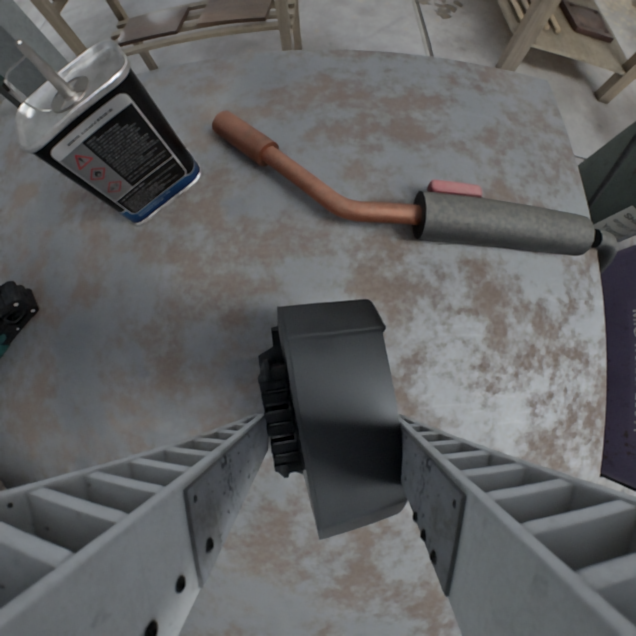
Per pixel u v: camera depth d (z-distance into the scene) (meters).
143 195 0.178
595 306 0.182
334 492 0.077
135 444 0.185
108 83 0.098
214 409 0.186
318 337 0.084
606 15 1.217
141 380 0.190
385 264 0.192
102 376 0.192
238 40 1.235
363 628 0.162
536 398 0.177
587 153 1.084
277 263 0.195
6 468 0.186
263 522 0.176
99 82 0.103
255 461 0.087
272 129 0.208
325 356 0.083
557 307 0.183
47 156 0.107
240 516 0.177
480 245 0.191
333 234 0.196
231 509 0.062
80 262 0.203
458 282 0.189
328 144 0.204
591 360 0.177
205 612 0.167
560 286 0.185
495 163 0.198
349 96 0.209
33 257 0.207
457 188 0.174
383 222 0.181
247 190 0.202
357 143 0.203
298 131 0.207
